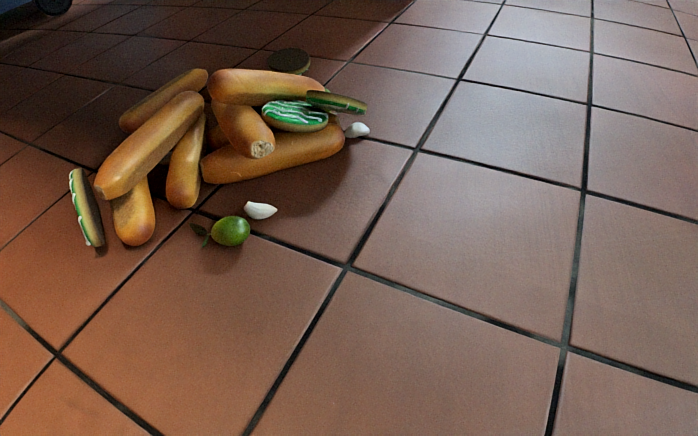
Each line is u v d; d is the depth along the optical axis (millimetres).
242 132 398
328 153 469
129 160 385
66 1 1127
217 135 487
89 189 408
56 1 1118
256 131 396
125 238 380
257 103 455
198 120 494
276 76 450
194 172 431
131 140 396
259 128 400
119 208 399
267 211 408
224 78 397
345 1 916
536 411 264
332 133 463
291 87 466
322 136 459
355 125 505
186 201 417
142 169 406
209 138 490
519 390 275
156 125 417
